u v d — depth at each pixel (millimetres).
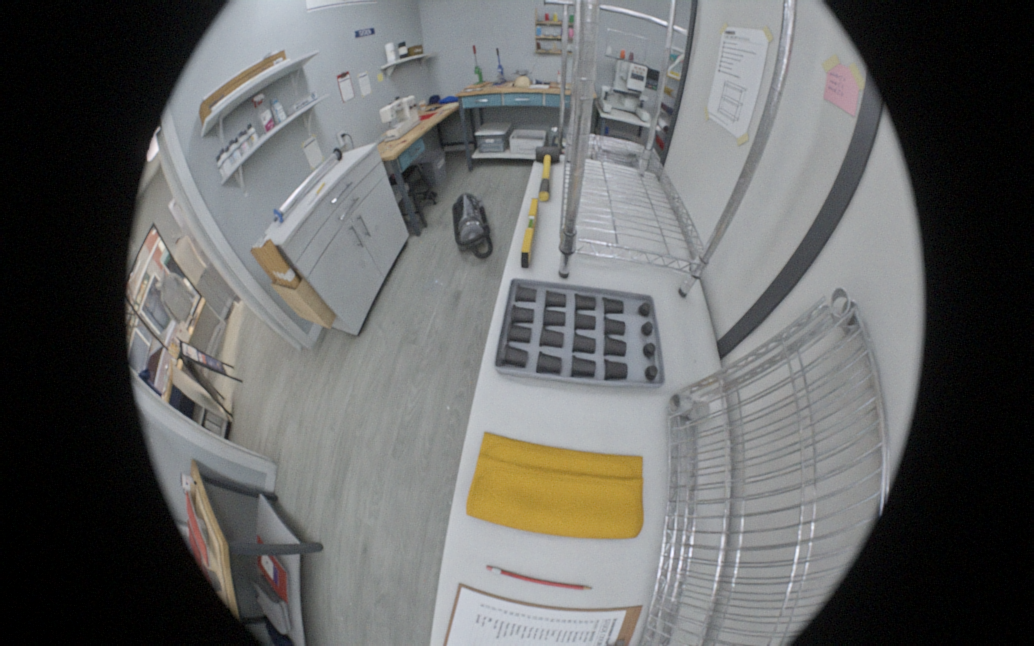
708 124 425
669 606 149
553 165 838
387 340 1407
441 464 1023
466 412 1179
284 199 918
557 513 264
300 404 1099
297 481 797
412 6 1261
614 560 232
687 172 588
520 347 440
